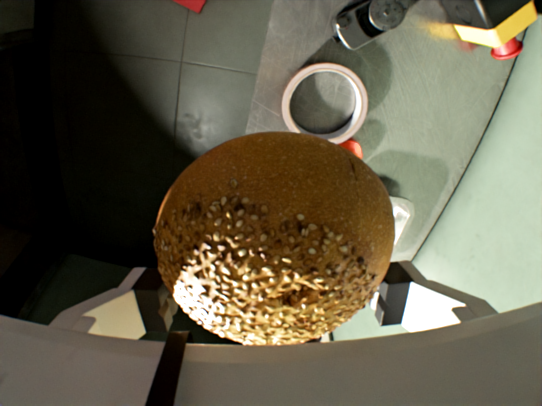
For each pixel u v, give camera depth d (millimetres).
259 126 325
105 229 1488
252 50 1015
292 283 64
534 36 238
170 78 1063
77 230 1495
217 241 63
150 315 86
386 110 314
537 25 231
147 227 1478
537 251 227
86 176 1298
